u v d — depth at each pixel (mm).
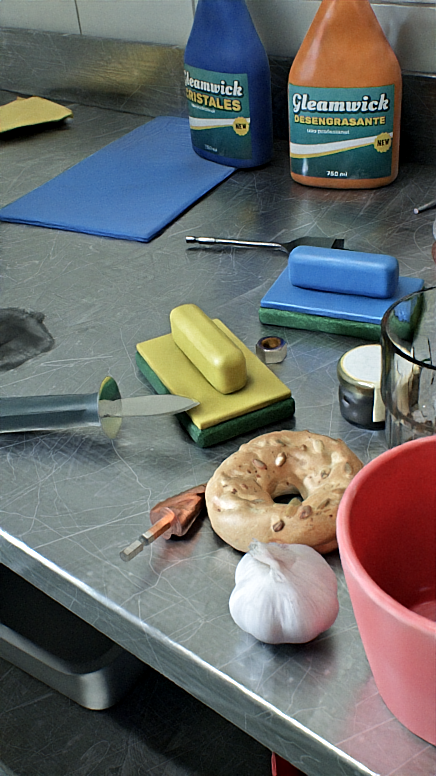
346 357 495
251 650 376
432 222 720
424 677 289
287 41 872
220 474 437
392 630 280
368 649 319
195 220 769
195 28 816
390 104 740
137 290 667
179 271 688
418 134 813
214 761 983
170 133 971
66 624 1165
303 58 742
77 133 1012
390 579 363
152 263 705
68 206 816
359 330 573
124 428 520
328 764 340
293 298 595
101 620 422
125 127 1014
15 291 685
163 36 978
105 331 619
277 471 444
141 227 759
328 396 528
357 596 293
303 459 445
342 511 310
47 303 663
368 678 359
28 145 991
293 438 455
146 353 553
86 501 468
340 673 362
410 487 345
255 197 800
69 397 508
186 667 383
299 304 587
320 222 741
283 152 894
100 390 492
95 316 639
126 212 791
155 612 399
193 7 928
